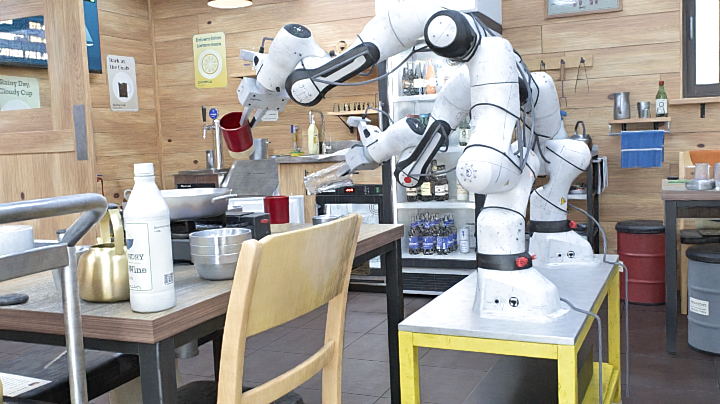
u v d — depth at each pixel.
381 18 1.672
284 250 1.217
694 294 3.064
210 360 3.250
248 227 1.836
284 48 1.756
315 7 5.052
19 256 0.961
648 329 3.436
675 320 3.020
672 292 3.014
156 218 1.186
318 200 4.594
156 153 5.701
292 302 1.286
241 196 4.823
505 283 1.572
